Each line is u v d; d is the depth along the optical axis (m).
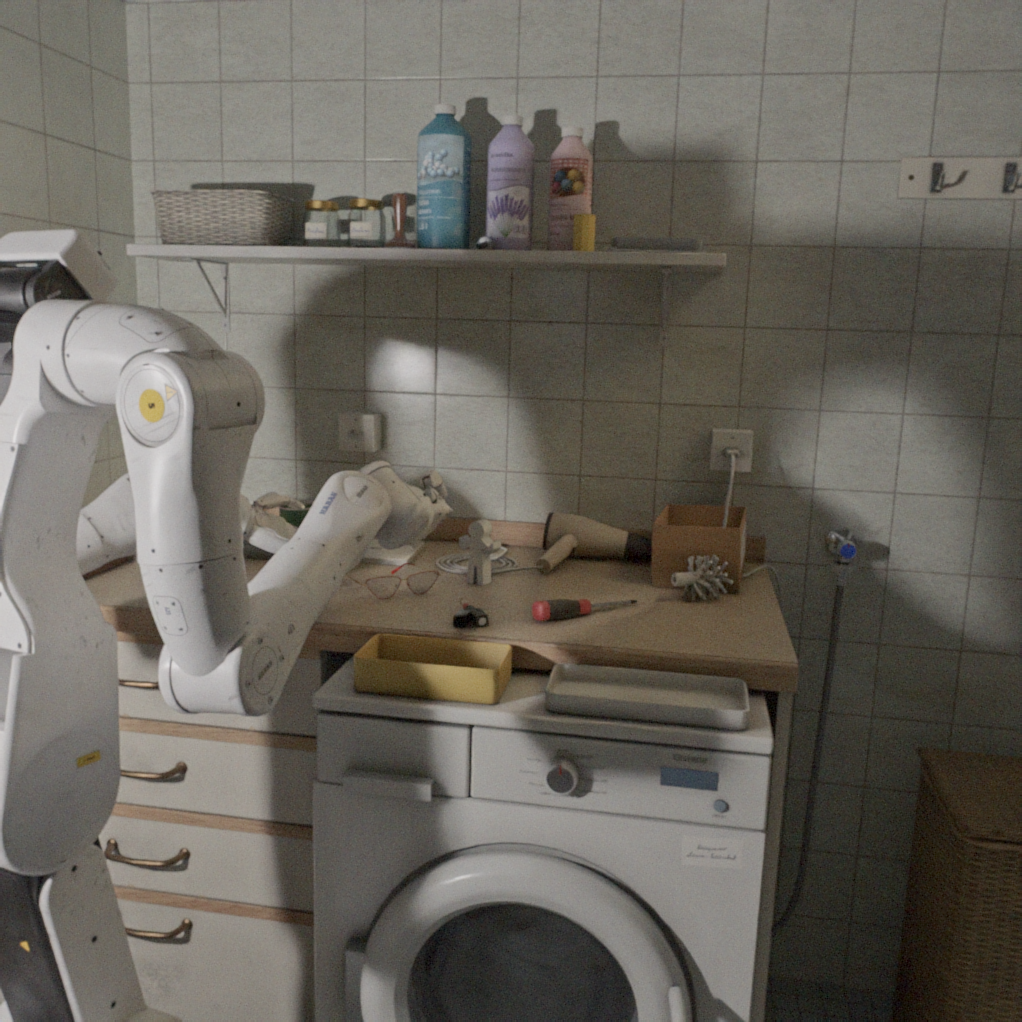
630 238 1.722
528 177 1.752
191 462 0.857
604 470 1.943
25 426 0.932
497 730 1.263
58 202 1.781
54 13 1.738
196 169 1.982
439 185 1.756
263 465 2.071
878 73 1.730
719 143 1.798
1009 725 1.891
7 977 1.107
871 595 1.894
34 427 0.937
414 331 1.962
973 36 1.694
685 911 1.262
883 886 1.993
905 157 1.731
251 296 2.010
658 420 1.907
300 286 1.987
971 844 1.564
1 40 1.611
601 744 1.238
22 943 1.061
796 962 2.056
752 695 1.343
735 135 1.790
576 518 1.883
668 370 1.887
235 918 1.588
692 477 1.915
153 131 1.984
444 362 1.962
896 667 1.910
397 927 1.290
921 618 1.885
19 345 0.924
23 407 0.926
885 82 1.731
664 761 1.227
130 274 2.024
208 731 1.533
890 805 1.961
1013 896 1.561
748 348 1.853
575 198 1.731
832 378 1.836
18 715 0.931
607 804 1.251
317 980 1.381
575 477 1.956
